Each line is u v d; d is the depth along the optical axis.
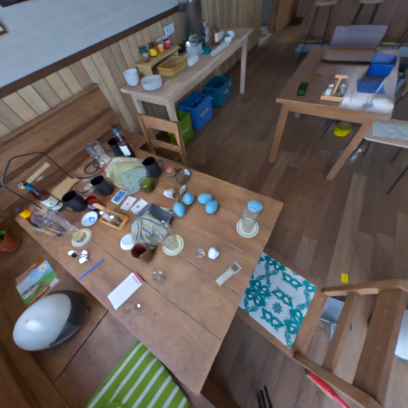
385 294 0.583
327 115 1.408
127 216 0.978
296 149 2.146
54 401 0.801
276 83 3.100
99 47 1.553
